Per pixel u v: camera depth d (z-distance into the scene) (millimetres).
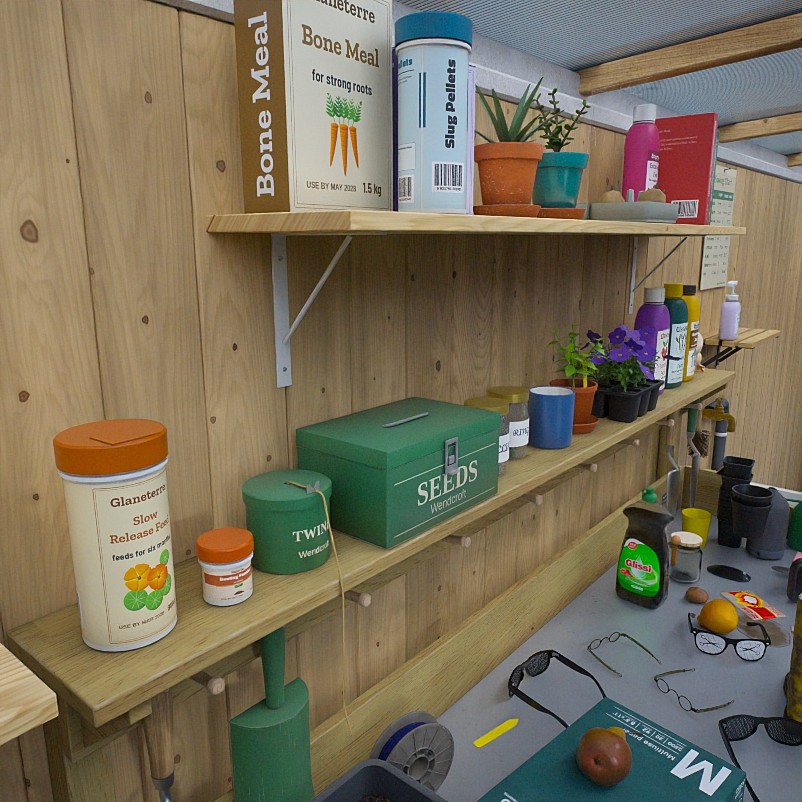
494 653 1314
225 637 656
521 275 1322
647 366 1468
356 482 850
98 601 619
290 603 717
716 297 2319
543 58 1361
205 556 696
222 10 747
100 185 680
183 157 744
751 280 2641
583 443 1274
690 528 1826
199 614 696
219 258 798
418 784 842
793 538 1826
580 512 1704
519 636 1386
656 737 972
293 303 893
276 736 809
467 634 1225
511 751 1112
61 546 701
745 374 2777
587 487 1715
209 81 755
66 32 638
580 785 887
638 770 911
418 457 856
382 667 1158
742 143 2398
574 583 1564
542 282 1388
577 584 1578
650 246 1803
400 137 782
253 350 855
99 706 561
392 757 954
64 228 659
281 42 674
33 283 644
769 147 2708
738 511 1701
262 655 809
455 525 935
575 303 1516
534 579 1402
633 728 990
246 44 701
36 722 470
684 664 1338
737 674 1307
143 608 631
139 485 608
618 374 1385
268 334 869
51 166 642
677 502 2083
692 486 1992
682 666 1331
